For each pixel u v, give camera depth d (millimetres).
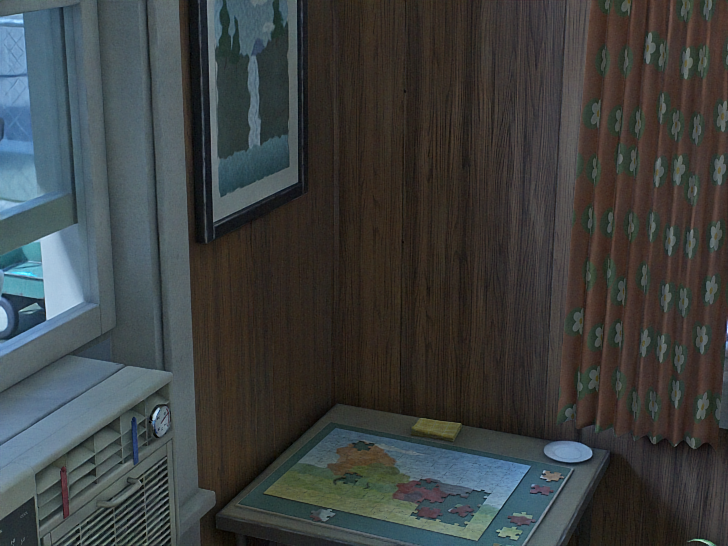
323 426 2750
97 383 1942
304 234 2649
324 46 2627
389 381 2841
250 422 2521
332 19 2640
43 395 1891
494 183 2613
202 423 2335
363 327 2828
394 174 2693
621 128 2347
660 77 2330
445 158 2639
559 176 2557
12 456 1698
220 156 2246
